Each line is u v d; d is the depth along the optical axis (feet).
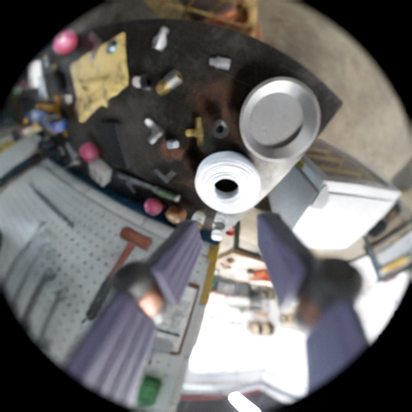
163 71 0.527
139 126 0.843
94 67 0.480
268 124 0.597
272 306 11.527
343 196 0.866
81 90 0.612
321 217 1.145
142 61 0.481
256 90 0.439
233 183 1.026
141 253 1.283
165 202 1.498
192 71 0.511
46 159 1.464
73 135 1.045
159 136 0.831
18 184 0.836
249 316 10.582
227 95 0.576
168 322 0.827
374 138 1.526
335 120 1.914
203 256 1.618
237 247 2.647
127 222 1.530
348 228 1.105
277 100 0.490
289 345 6.244
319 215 1.136
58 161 1.463
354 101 1.327
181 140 0.863
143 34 0.342
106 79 0.528
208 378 5.006
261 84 0.412
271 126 0.600
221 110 0.649
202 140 0.787
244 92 0.540
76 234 1.059
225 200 0.965
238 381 4.878
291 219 1.510
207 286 1.335
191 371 5.349
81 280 0.804
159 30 0.329
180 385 0.457
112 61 0.464
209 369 5.876
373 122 1.301
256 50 0.356
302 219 1.260
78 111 0.783
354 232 1.109
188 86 0.581
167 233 1.660
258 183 0.762
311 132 0.490
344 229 1.142
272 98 0.491
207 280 1.389
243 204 0.933
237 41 0.344
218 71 0.488
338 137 2.145
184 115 0.722
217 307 10.568
